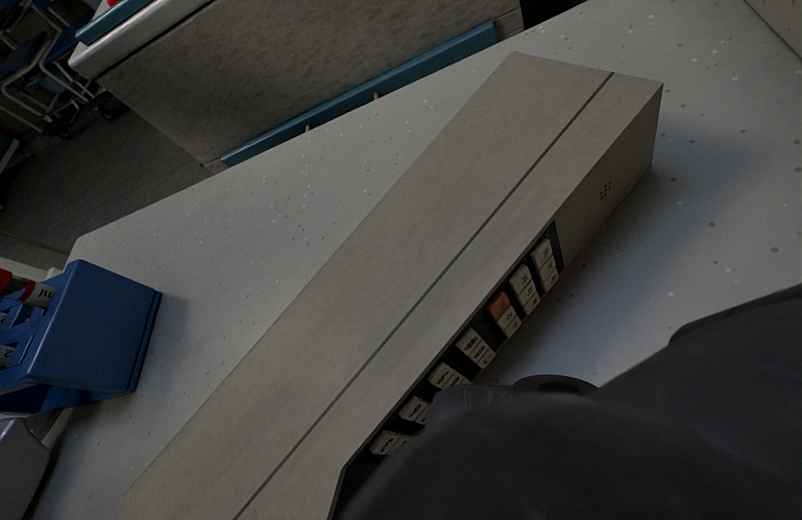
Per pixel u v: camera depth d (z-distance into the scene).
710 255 0.145
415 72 0.451
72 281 0.234
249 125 0.508
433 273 0.140
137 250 0.328
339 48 0.433
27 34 3.391
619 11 0.216
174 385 0.237
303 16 0.402
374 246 0.157
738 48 0.176
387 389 0.128
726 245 0.144
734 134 0.161
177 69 0.438
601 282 0.157
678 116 0.174
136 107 0.473
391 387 0.128
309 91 0.475
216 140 0.524
